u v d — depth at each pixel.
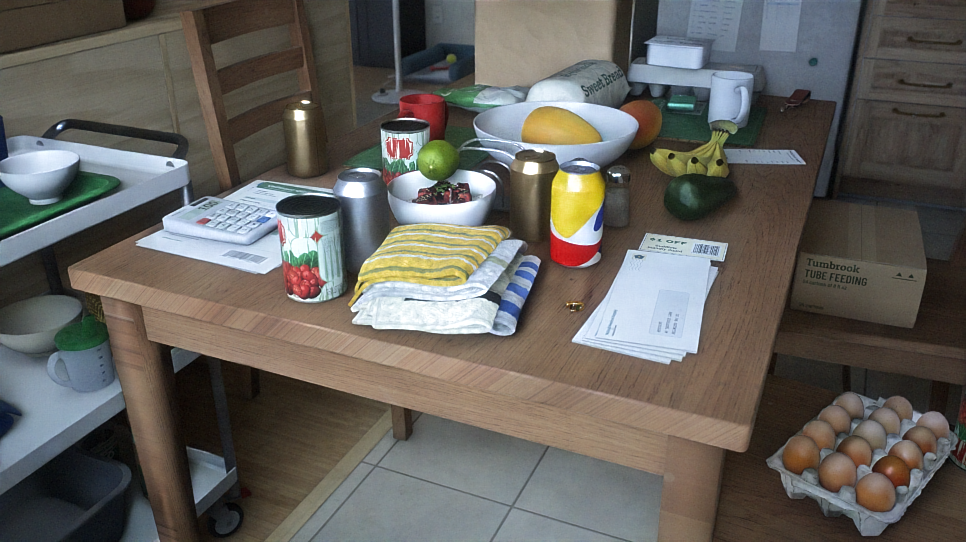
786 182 1.355
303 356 1.018
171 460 1.218
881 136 3.234
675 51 1.803
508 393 0.859
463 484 1.832
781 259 1.087
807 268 1.545
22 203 1.273
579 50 1.761
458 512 1.752
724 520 1.074
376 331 0.923
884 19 3.075
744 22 3.170
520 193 1.110
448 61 5.555
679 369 0.849
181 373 2.245
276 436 1.992
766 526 1.064
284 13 2.037
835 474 1.044
